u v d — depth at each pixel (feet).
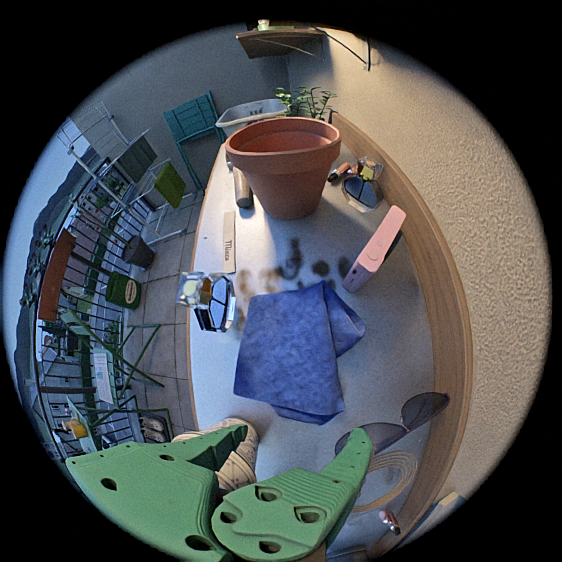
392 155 0.582
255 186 0.548
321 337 0.490
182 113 1.901
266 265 0.685
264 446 0.494
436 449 0.281
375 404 0.485
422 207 0.456
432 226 0.431
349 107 0.671
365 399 0.498
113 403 1.778
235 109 2.144
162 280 4.024
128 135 1.808
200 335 0.645
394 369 0.508
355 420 0.480
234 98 1.987
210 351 0.622
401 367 0.504
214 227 0.784
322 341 0.488
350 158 0.834
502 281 0.175
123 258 3.591
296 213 0.673
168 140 2.664
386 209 0.690
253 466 0.309
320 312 0.501
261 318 0.593
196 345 0.636
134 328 3.687
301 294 0.557
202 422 0.545
